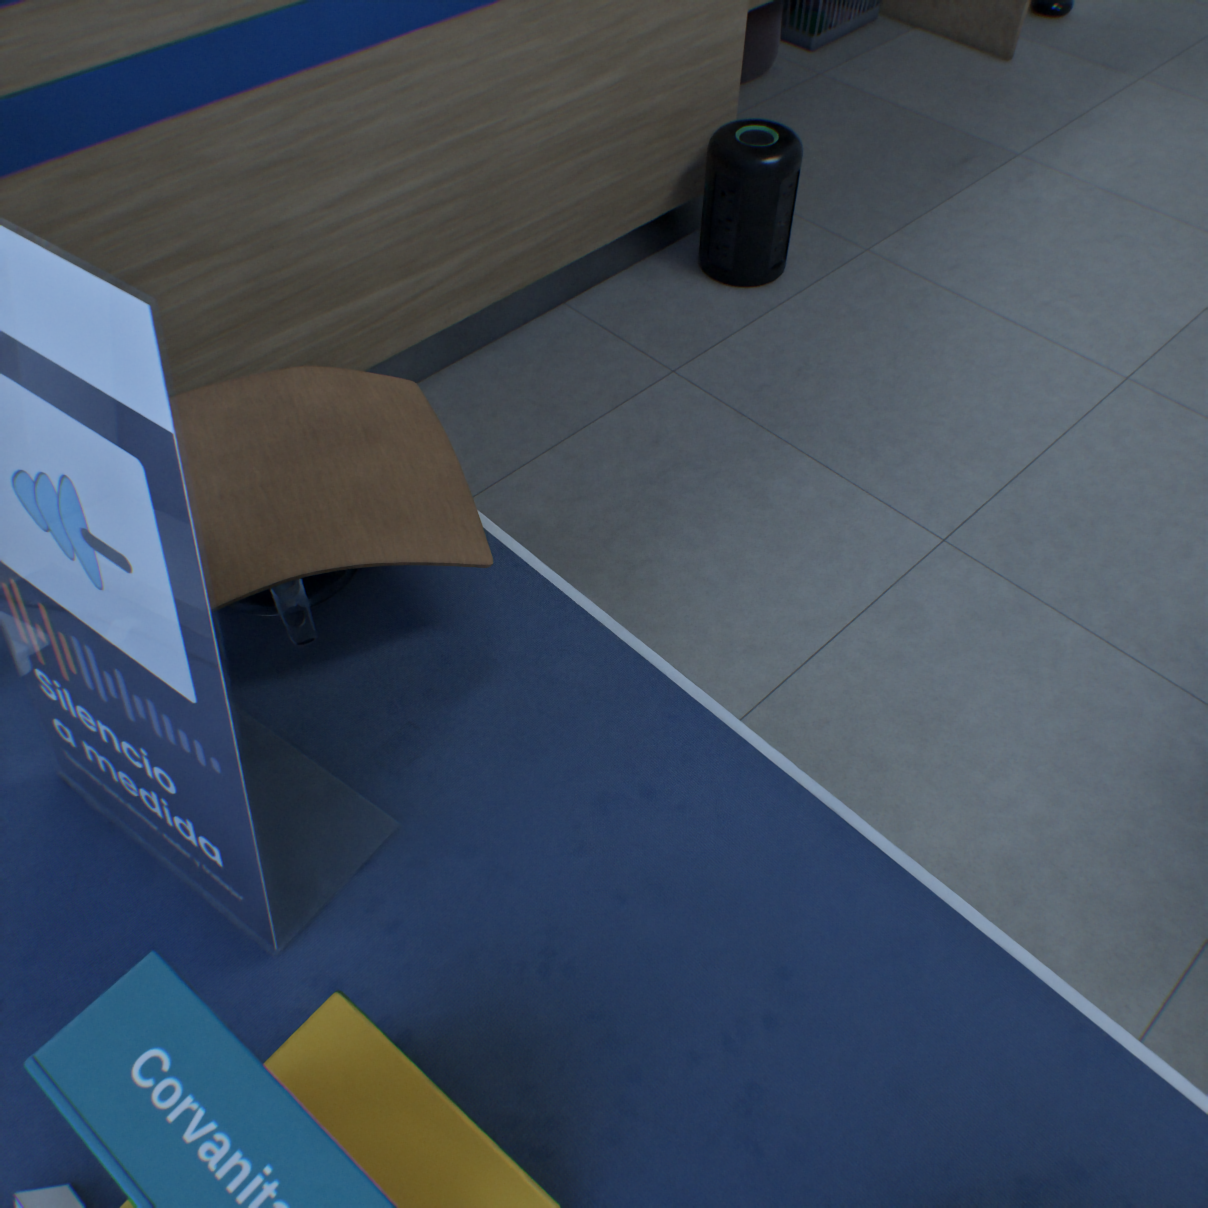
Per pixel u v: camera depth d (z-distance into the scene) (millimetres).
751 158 1926
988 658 1523
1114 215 2313
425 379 1927
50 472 461
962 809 1364
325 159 1497
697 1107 573
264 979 617
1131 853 1326
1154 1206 544
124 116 1266
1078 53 2851
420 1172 463
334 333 1687
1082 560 1648
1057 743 1430
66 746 658
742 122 2003
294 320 1617
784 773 709
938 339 2016
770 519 1701
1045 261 2193
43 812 686
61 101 1207
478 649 775
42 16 1150
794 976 620
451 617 794
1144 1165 556
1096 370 1958
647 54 1829
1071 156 2483
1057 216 2309
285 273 1557
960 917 644
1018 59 2824
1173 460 1800
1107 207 2335
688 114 1994
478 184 1724
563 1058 589
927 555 1653
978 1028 601
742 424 1852
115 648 525
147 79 1261
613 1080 582
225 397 781
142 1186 312
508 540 851
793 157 1945
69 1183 547
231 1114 325
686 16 1844
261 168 1435
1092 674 1506
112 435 405
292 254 1548
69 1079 331
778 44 2706
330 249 1590
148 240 1379
